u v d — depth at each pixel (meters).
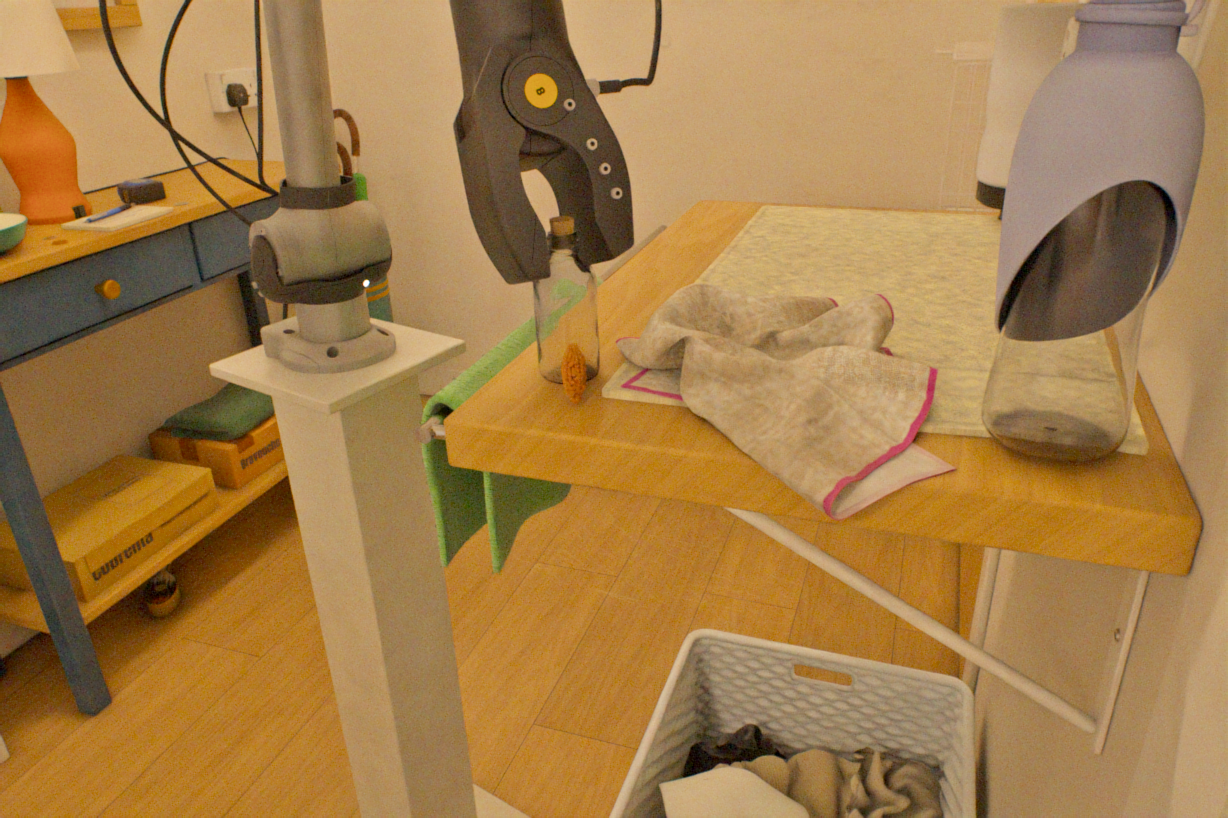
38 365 1.761
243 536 2.121
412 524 0.929
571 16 2.204
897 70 2.014
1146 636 0.479
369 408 0.845
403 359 0.843
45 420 1.789
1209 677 0.380
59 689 1.669
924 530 0.453
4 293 1.350
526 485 0.691
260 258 0.776
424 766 1.035
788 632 1.746
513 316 2.613
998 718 1.019
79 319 1.475
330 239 0.789
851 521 0.465
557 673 1.664
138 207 1.637
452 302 2.664
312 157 0.760
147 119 1.935
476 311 2.649
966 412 0.503
